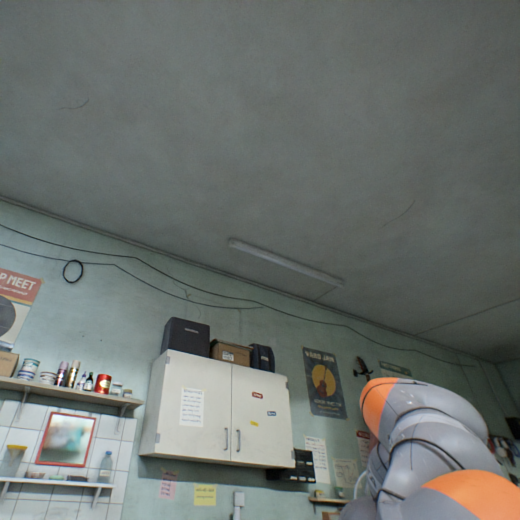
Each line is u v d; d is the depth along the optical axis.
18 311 1.988
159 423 1.732
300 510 2.143
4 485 1.549
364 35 1.392
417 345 3.788
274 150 1.885
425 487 0.360
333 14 1.339
